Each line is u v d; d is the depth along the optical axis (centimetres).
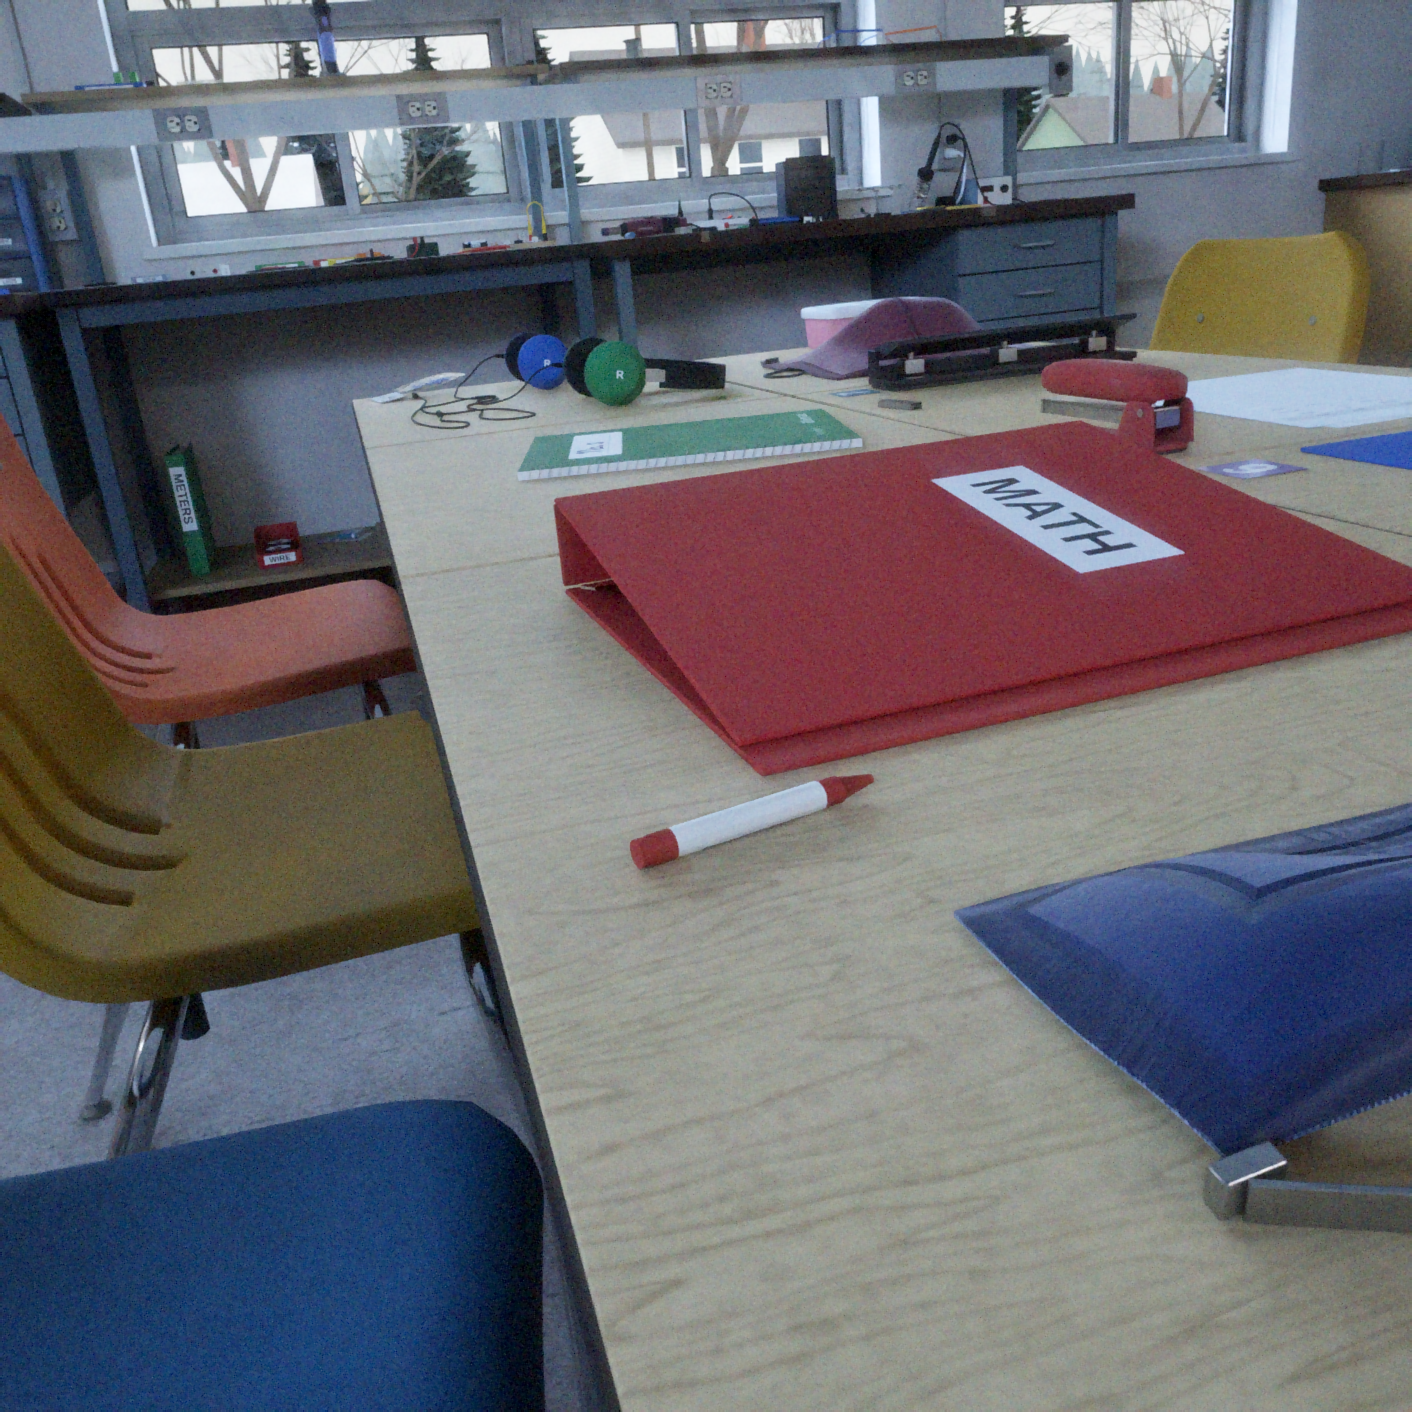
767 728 38.8
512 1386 48.5
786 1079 23.4
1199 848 30.4
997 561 49.7
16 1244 57.3
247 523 337.5
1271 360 122.2
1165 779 34.2
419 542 74.8
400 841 95.4
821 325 179.5
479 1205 56.5
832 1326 18.0
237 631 162.2
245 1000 158.4
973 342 128.1
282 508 338.8
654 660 47.6
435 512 84.0
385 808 102.3
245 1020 154.0
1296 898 22.5
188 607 338.5
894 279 349.9
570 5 331.9
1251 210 392.6
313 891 89.0
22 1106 141.3
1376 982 21.0
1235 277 183.4
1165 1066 21.5
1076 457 60.6
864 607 46.3
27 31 289.9
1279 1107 20.1
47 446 259.4
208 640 160.0
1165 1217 19.3
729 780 36.9
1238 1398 16.3
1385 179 371.1
